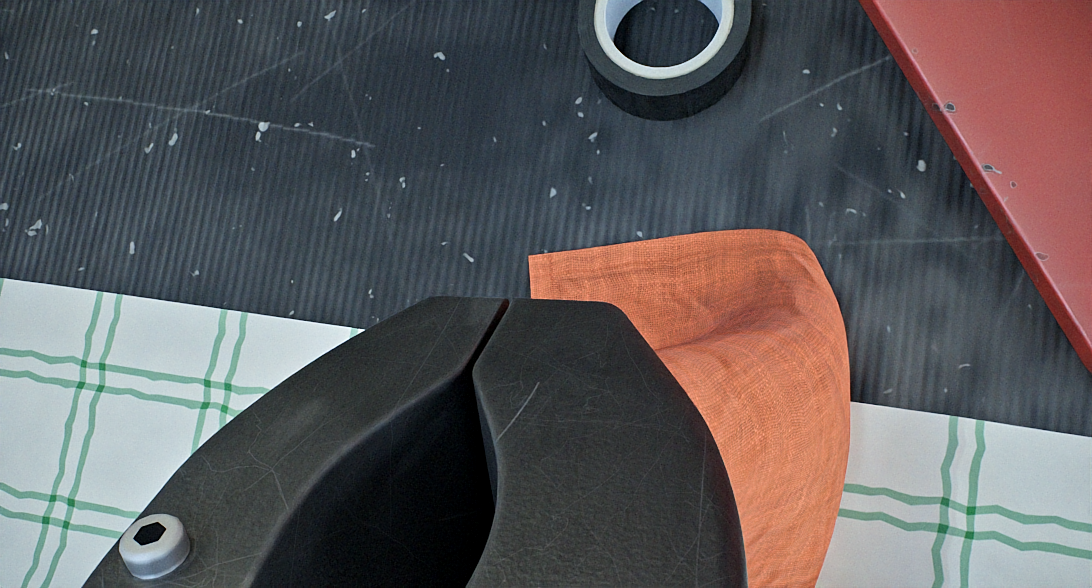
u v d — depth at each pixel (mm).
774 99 317
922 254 300
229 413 333
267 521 96
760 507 237
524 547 90
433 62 341
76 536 334
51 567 332
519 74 334
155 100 359
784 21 320
